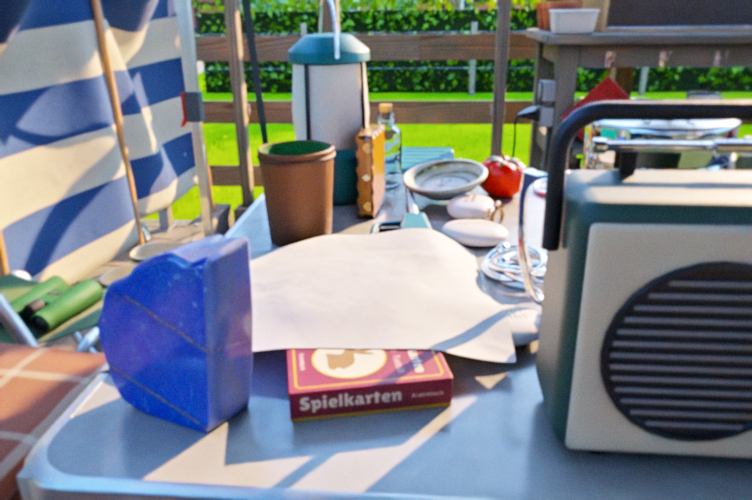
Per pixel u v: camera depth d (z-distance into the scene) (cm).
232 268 31.5
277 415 35.5
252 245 60.7
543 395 33.8
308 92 68.3
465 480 30.5
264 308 43.5
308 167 56.6
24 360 74.5
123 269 140.3
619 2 199.0
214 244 31.9
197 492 29.9
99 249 174.4
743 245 26.3
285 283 46.5
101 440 33.7
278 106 267.4
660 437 30.0
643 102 27.3
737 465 31.2
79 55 169.1
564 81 196.7
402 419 35.0
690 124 34.6
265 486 30.3
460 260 53.7
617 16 200.5
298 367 36.6
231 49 244.6
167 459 32.2
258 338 40.1
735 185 29.1
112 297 33.5
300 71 68.3
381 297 43.8
